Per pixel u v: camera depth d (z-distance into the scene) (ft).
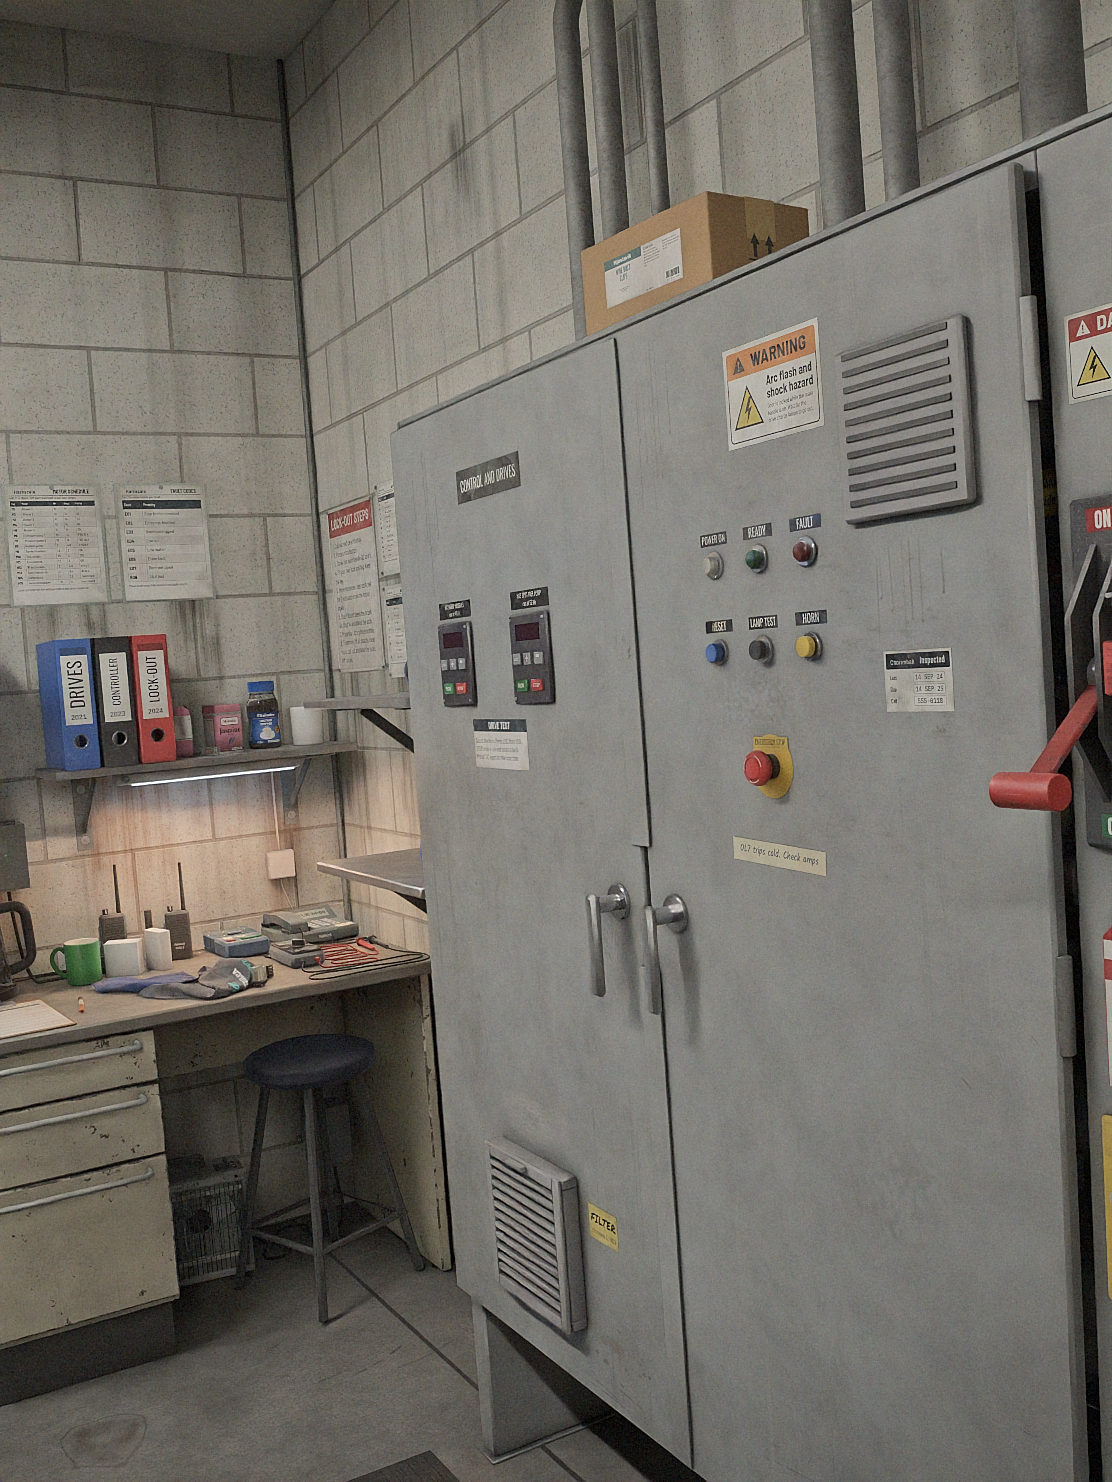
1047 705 3.979
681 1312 5.881
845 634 4.651
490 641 6.846
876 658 4.534
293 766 11.019
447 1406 8.607
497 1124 7.276
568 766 6.305
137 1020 9.163
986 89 5.352
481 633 6.921
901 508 4.321
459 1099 7.658
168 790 11.211
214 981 9.761
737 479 5.069
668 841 5.669
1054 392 3.924
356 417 10.933
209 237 11.321
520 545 6.500
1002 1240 4.282
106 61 10.876
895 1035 4.617
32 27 10.586
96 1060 9.062
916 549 4.336
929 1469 4.655
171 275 11.168
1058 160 3.834
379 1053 11.172
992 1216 4.310
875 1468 4.897
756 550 4.973
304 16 10.841
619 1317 6.364
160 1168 9.282
